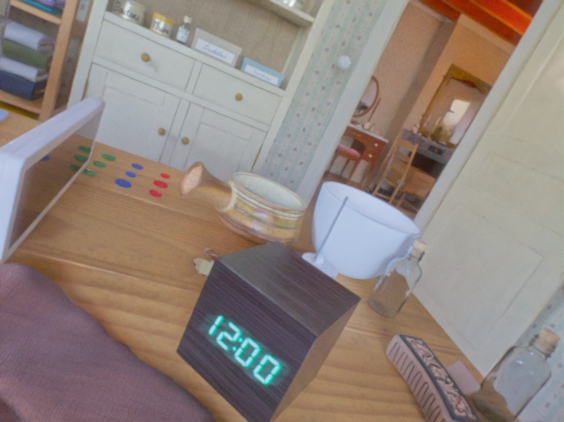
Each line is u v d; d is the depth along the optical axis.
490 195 2.213
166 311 0.323
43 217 0.369
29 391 0.198
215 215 0.545
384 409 0.326
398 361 0.383
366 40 2.039
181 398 0.233
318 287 0.284
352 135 5.158
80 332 0.255
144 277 0.352
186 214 0.509
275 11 1.798
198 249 0.439
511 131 2.207
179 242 0.435
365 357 0.384
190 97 1.641
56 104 1.683
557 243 1.799
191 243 0.444
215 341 0.266
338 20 1.973
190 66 1.591
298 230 0.548
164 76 1.589
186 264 0.400
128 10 1.532
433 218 2.554
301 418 0.280
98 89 1.564
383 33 2.026
